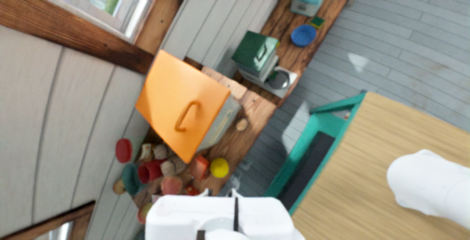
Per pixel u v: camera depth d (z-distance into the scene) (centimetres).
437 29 68.0
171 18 38.5
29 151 27.1
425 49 70.9
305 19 81.7
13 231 30.1
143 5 32.3
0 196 24.8
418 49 72.7
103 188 54.6
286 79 82.9
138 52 36.4
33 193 31.5
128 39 33.9
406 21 76.0
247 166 67.0
